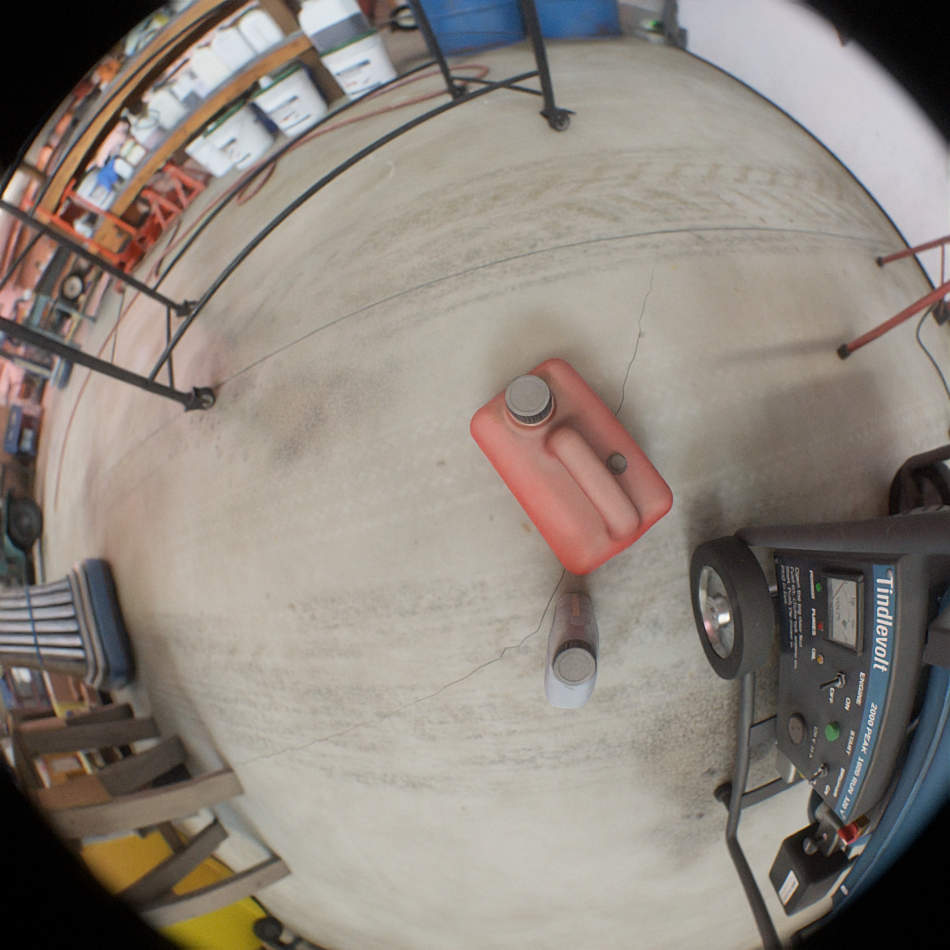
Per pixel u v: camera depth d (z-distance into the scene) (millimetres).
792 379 439
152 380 539
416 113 808
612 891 327
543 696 463
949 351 287
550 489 370
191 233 1115
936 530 68
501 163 652
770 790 257
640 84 631
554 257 572
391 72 876
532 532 509
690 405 481
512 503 522
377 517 569
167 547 722
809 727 184
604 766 416
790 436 430
